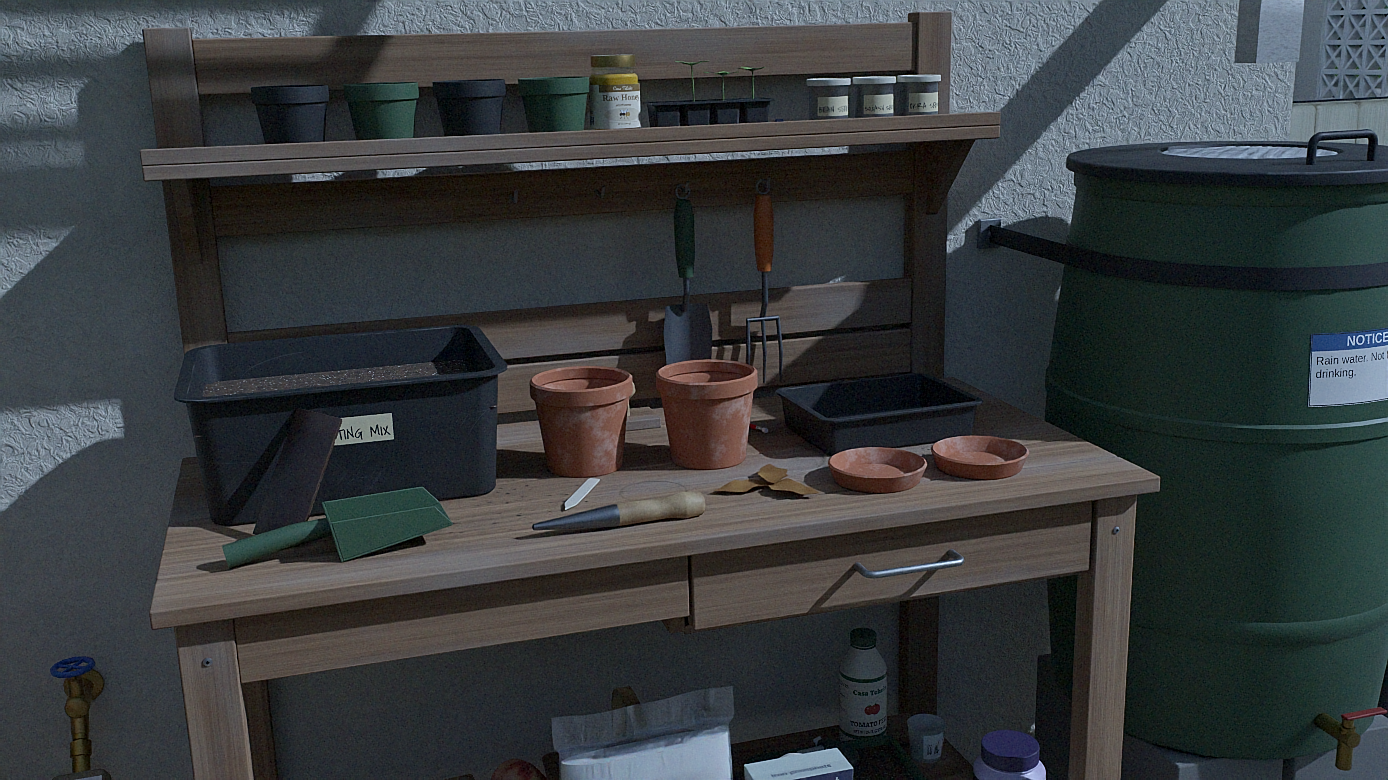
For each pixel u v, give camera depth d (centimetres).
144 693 207.8
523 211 202.9
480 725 225.5
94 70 185.6
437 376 169.2
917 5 218.1
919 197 220.8
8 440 193.6
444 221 199.8
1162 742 206.3
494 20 199.4
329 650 152.5
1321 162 186.6
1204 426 189.1
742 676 238.0
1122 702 187.0
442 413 171.1
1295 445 187.0
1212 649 197.8
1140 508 197.4
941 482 177.2
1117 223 195.7
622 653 230.1
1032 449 190.1
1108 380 198.5
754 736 241.7
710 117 201.0
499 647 223.2
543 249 209.6
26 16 181.7
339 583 149.2
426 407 170.3
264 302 199.3
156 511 201.9
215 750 150.9
